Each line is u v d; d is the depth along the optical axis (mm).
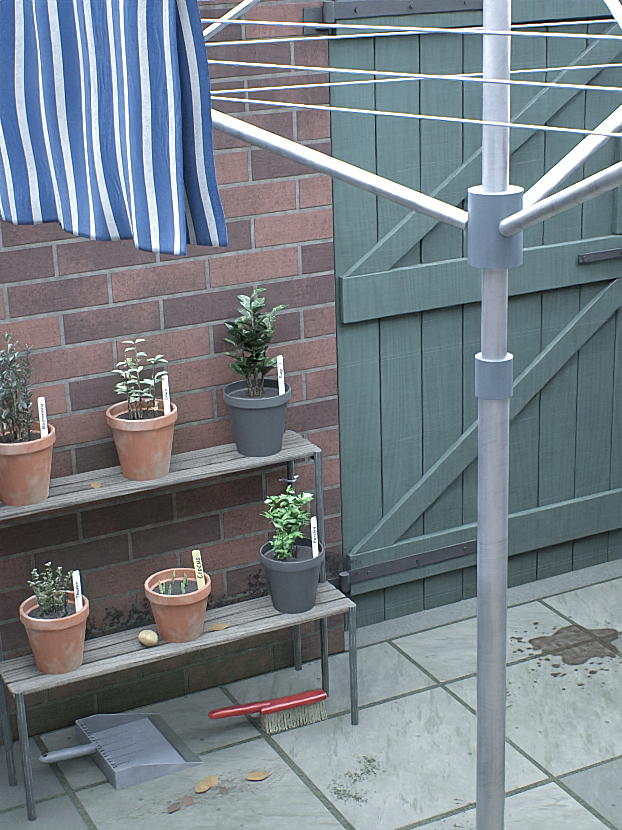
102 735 3362
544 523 3888
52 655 3005
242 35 3126
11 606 3257
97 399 3210
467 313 3616
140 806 3093
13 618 3267
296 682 3565
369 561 3667
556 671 3575
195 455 3295
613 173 1472
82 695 3400
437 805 3063
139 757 3268
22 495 3036
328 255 3367
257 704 3341
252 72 3160
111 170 1526
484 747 2021
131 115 1463
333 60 3266
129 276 3164
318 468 3304
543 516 3879
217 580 3477
